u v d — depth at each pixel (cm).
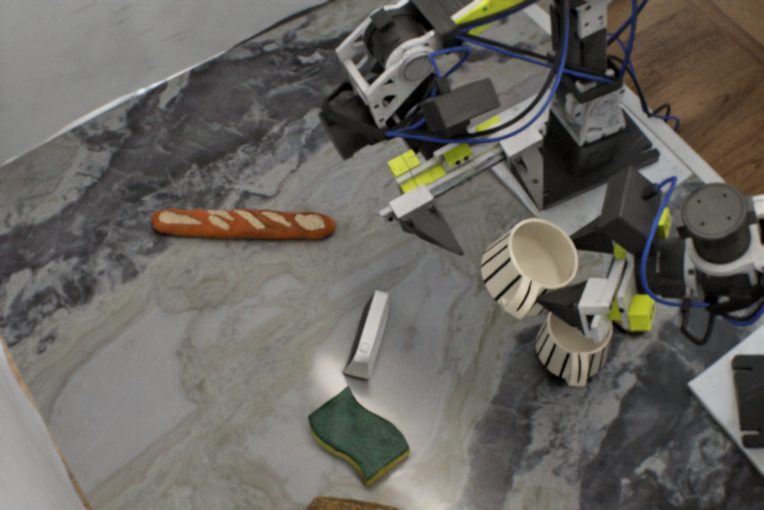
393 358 123.5
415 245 132.3
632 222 88.0
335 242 132.6
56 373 122.1
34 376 121.8
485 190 137.2
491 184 137.7
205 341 124.7
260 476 115.1
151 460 116.0
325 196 136.6
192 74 149.1
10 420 85.9
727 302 91.2
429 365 122.9
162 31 140.7
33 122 138.1
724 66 258.4
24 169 139.6
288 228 131.0
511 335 125.1
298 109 145.1
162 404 120.0
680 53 260.5
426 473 115.4
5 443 71.5
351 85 111.6
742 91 253.5
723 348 123.9
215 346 124.3
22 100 133.7
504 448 117.0
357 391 121.1
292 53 151.3
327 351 124.0
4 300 127.8
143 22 137.2
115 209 135.6
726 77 256.1
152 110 145.3
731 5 272.3
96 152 141.1
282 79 148.3
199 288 128.8
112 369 122.5
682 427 118.1
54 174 139.0
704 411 119.2
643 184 90.8
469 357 123.5
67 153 141.1
